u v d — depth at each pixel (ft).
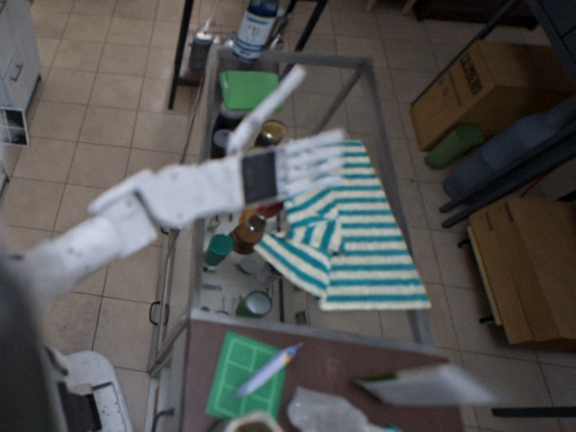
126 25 8.469
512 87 5.330
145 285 5.586
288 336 2.003
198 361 1.952
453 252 5.750
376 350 1.962
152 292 5.534
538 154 4.702
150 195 1.338
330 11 8.588
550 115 4.806
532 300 4.504
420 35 8.137
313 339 1.994
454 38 8.071
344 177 2.456
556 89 5.279
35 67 7.047
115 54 8.016
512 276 4.779
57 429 0.442
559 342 4.307
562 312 4.277
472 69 5.794
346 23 8.370
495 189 5.608
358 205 2.356
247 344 1.979
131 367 5.049
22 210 6.232
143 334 5.250
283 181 1.470
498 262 4.982
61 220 6.130
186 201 1.341
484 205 5.297
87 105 7.334
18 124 6.490
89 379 3.764
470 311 5.323
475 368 4.970
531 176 4.676
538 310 4.423
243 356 1.951
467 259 5.693
